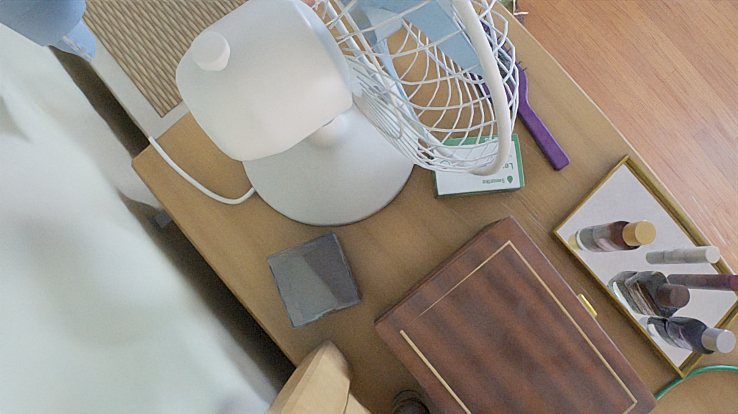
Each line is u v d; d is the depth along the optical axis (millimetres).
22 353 279
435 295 540
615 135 657
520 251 544
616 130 657
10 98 545
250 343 687
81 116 765
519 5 1527
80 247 451
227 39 337
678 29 1523
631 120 1496
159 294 539
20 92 589
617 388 531
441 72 663
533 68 664
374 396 628
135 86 868
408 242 645
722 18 1528
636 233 534
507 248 544
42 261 373
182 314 554
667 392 628
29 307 317
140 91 865
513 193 650
